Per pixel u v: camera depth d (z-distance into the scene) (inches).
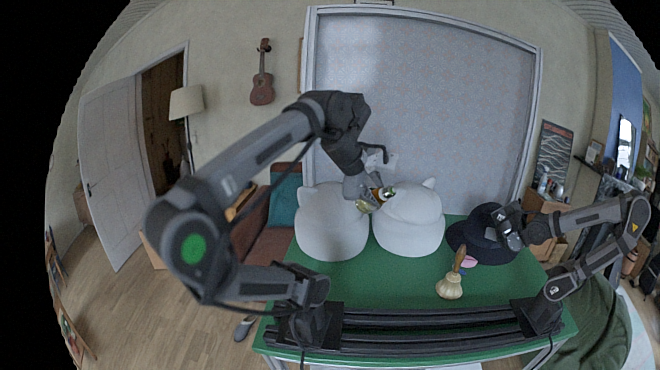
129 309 48.66
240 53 56.74
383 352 18.55
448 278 25.22
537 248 81.86
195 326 53.26
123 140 57.64
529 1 41.57
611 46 32.48
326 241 27.72
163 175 130.93
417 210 28.79
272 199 67.08
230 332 54.79
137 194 74.14
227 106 66.39
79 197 59.81
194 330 52.02
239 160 8.52
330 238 27.61
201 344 48.97
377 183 22.20
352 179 18.16
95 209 45.89
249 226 60.75
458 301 25.10
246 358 49.25
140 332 43.80
